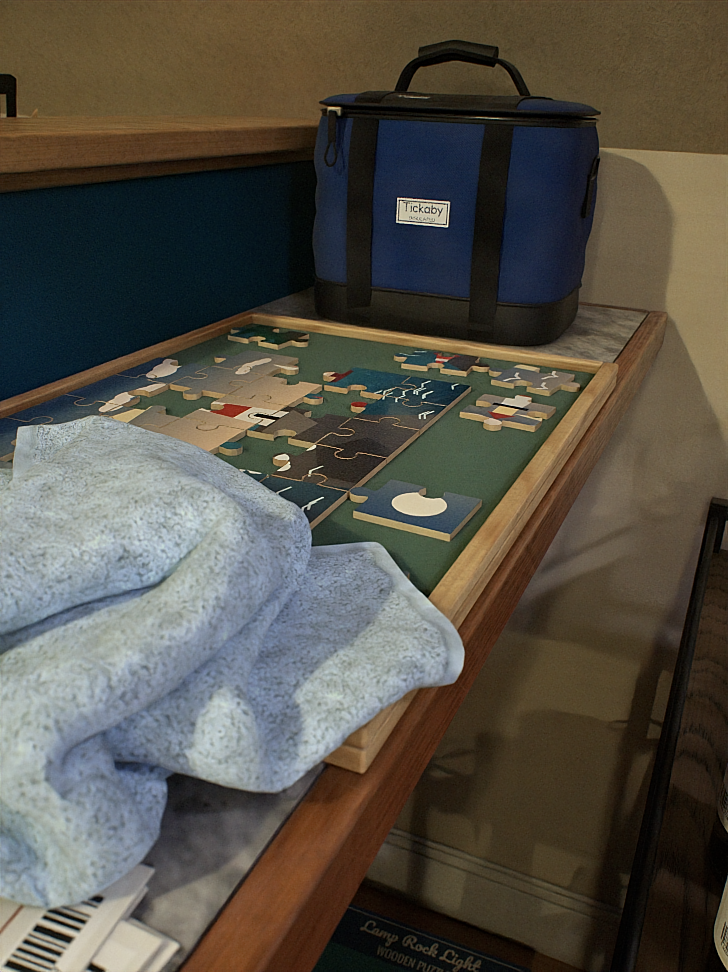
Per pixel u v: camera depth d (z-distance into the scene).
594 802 1.294
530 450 0.551
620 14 0.802
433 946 1.374
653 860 0.525
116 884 0.250
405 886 1.495
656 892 0.556
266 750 0.266
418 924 1.466
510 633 1.251
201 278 0.841
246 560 0.297
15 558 0.279
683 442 1.057
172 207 0.780
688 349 1.017
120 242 0.726
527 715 1.288
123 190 0.717
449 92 0.966
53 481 0.342
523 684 1.272
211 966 0.233
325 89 1.023
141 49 1.053
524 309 0.808
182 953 0.237
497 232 0.783
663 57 0.834
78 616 0.292
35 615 0.280
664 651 1.164
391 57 0.941
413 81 0.967
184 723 0.263
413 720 0.330
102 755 0.247
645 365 0.865
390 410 0.599
